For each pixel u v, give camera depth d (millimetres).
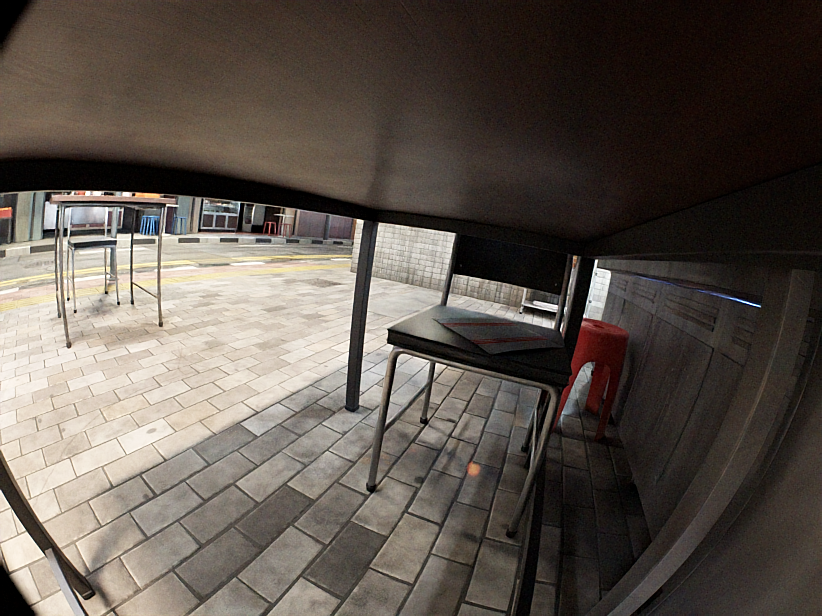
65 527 182
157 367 1010
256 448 798
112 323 1207
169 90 101
